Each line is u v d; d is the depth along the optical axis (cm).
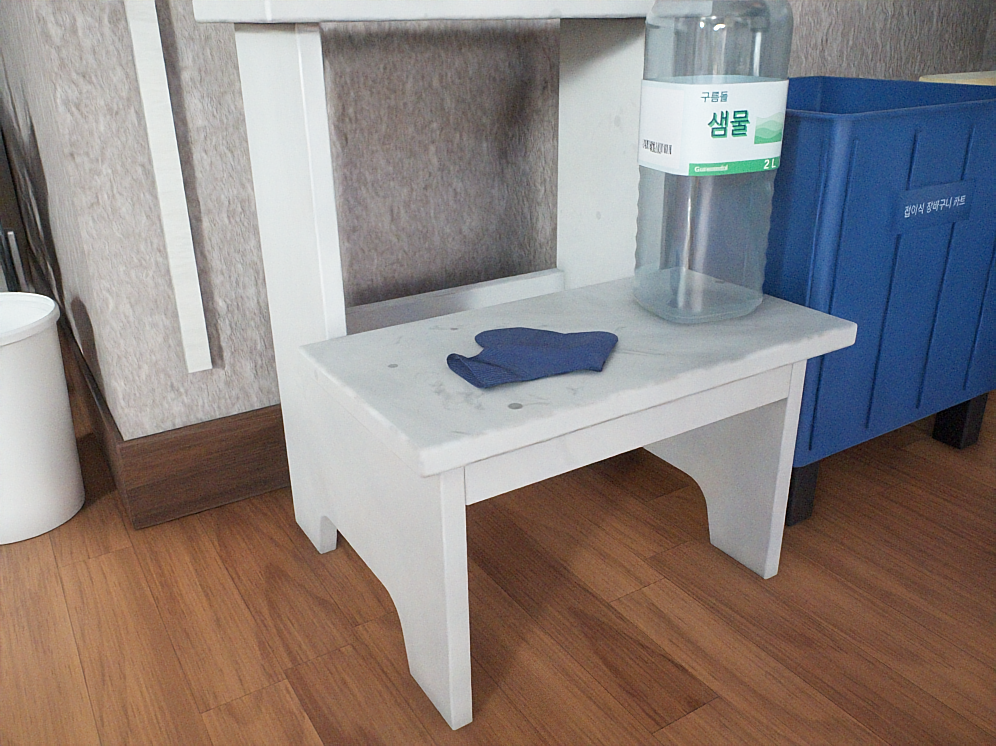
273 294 76.7
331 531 81.8
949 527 85.8
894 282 79.3
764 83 62.5
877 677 66.6
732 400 67.1
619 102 80.8
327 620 73.7
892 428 88.4
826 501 90.6
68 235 87.0
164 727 62.7
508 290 91.0
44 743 61.5
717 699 64.6
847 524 86.5
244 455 90.5
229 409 88.8
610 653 69.4
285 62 61.1
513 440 52.7
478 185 96.1
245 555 82.7
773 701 64.4
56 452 85.6
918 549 82.3
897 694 64.9
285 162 65.9
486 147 95.1
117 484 92.4
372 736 61.7
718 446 79.6
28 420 81.9
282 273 73.0
